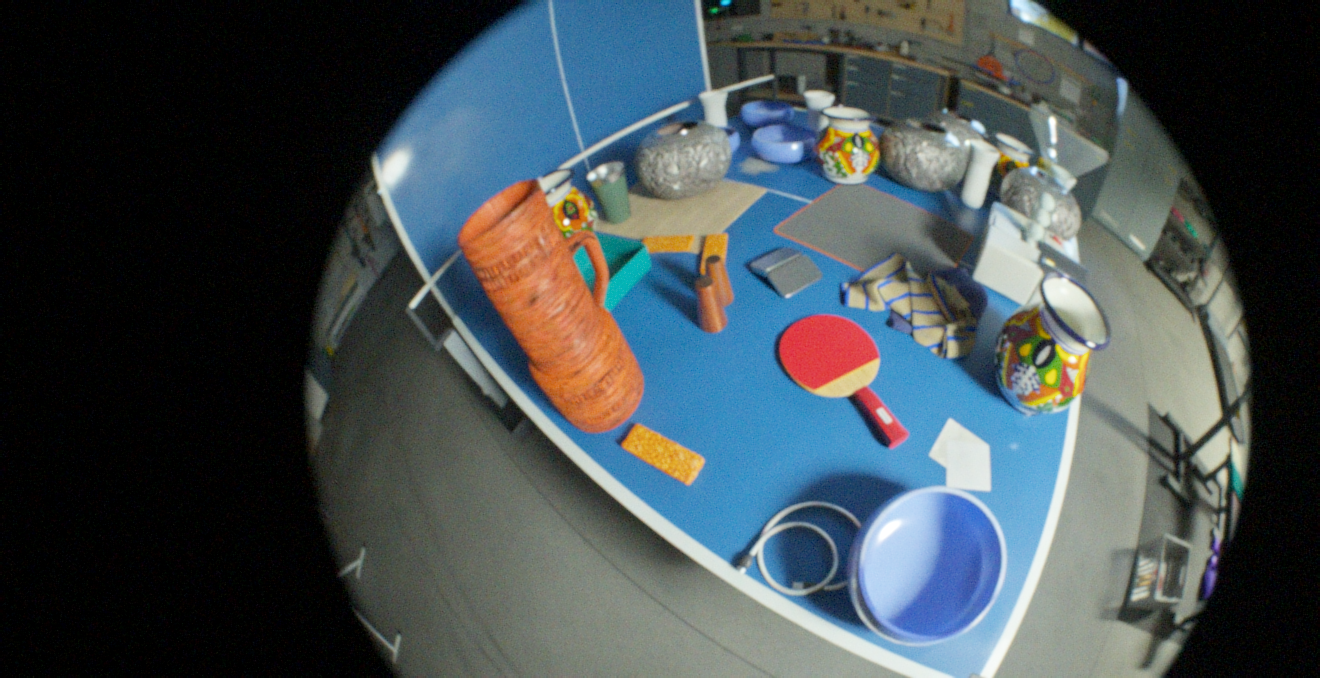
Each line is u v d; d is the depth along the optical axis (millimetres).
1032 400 495
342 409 1515
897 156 803
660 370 620
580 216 705
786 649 1022
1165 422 1307
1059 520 1165
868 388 576
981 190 828
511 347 664
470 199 790
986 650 383
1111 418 1373
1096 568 1030
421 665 723
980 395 585
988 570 407
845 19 2278
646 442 541
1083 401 1427
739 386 601
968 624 337
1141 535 1045
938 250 768
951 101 2590
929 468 527
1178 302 1956
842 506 505
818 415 574
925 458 535
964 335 622
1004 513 485
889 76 2342
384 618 777
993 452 534
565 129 958
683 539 485
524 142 845
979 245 792
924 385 596
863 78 2488
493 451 1364
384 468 1278
